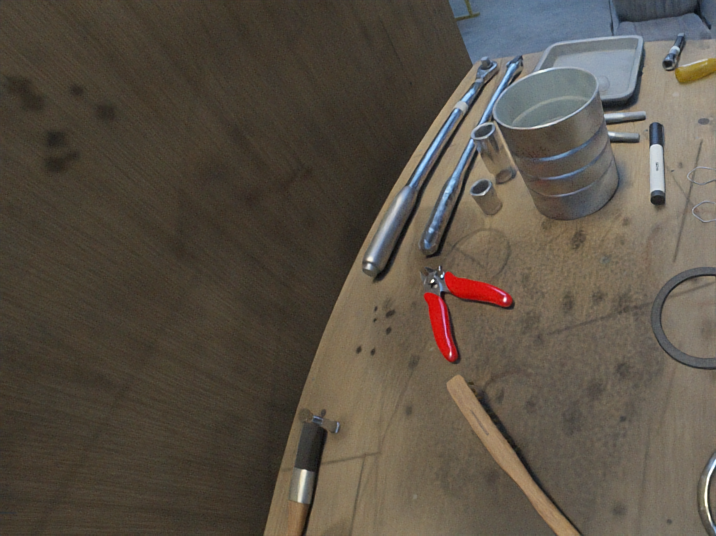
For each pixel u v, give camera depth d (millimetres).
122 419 115
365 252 375
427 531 230
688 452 286
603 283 385
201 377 190
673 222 432
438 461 269
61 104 88
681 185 467
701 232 423
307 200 348
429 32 578
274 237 298
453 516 241
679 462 281
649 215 439
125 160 135
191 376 180
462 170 474
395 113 513
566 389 317
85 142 105
